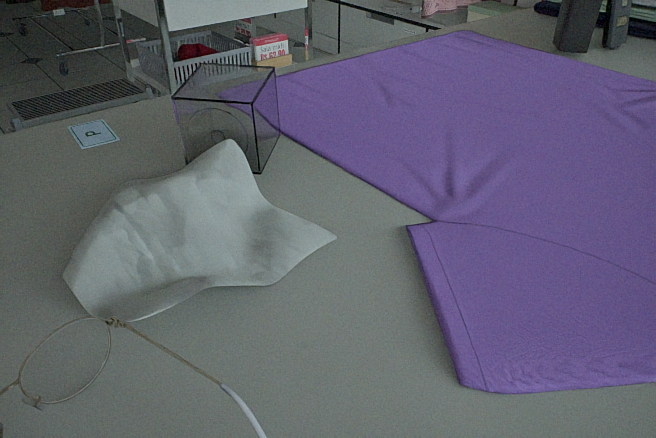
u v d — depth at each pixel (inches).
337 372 12.60
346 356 13.00
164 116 25.05
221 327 13.80
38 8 186.94
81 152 21.99
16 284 15.19
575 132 23.19
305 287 15.09
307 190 19.49
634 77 29.26
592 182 19.62
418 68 30.23
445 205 18.42
